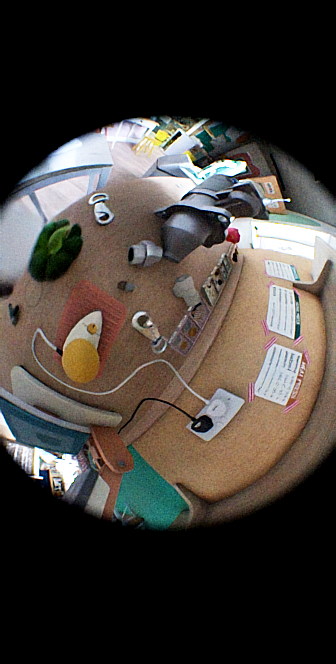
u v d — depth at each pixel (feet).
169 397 0.978
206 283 1.006
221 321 1.123
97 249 0.407
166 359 0.962
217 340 1.096
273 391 0.443
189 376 1.007
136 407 0.871
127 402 0.787
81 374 0.276
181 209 0.359
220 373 0.891
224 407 0.540
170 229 0.436
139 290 0.665
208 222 0.388
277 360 0.563
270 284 0.908
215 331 1.107
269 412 0.347
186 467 0.288
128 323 0.673
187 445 0.538
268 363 0.620
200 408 0.786
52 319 0.322
